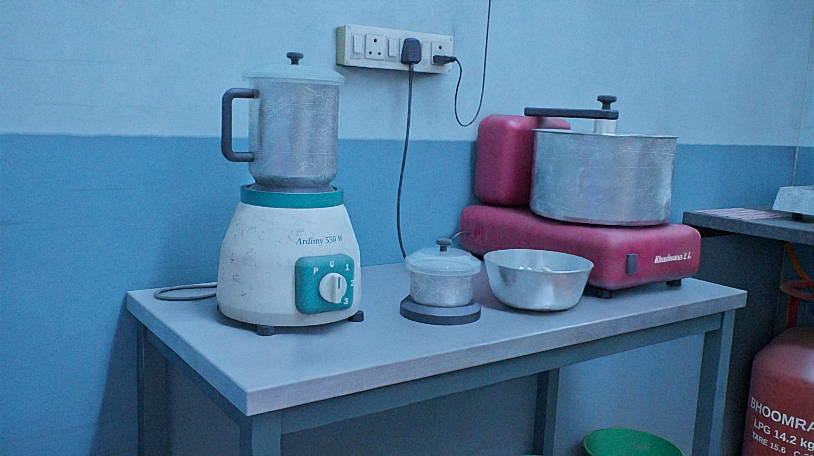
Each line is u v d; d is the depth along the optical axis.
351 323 1.030
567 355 1.098
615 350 1.165
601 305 1.191
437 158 1.484
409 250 1.477
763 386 1.978
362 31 1.296
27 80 1.035
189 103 1.174
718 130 2.051
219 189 1.224
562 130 1.471
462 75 1.490
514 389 1.719
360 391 0.883
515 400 1.727
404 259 1.473
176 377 1.229
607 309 1.168
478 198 1.515
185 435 1.254
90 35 1.074
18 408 1.092
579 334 1.079
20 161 1.045
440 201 1.505
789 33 2.193
